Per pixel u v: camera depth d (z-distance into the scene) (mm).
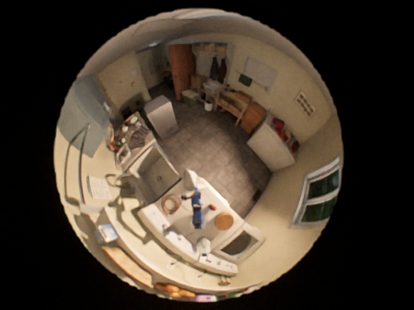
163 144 1926
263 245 397
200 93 2374
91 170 266
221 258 418
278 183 1196
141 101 2449
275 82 725
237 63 991
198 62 1526
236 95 1498
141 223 483
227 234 564
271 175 1660
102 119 352
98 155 430
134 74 1320
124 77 1120
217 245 512
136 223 430
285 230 310
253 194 1521
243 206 1437
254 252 388
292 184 763
